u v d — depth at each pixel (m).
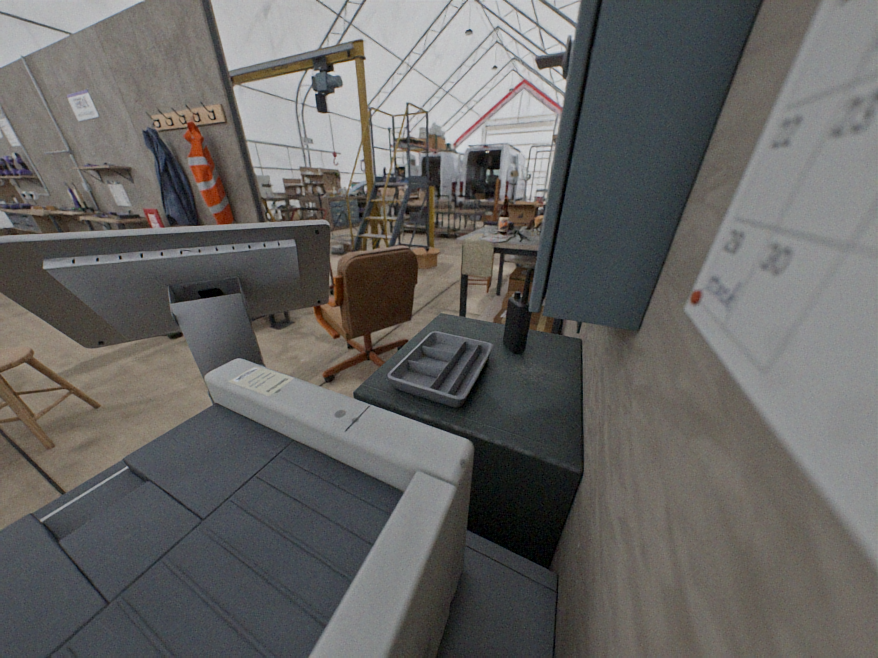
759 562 0.091
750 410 0.108
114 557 0.234
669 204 0.217
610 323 0.269
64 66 2.531
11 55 5.203
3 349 1.434
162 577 0.222
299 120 10.451
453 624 0.346
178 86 2.068
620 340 0.324
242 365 0.406
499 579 0.386
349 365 1.959
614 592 0.197
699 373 0.148
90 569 0.227
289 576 0.222
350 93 11.522
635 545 0.180
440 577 0.250
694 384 0.151
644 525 0.174
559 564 0.403
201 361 0.843
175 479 0.296
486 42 13.233
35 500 1.198
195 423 0.365
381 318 1.677
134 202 2.959
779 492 0.089
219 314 0.822
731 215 0.146
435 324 0.757
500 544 0.505
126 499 0.277
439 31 11.085
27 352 1.408
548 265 0.275
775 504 0.090
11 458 1.383
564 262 0.265
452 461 0.264
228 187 2.275
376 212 5.039
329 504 0.272
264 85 8.992
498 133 20.405
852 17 0.097
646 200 0.222
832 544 0.072
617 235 0.239
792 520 0.084
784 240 0.105
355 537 0.247
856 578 0.066
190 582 0.218
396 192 5.198
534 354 0.621
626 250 0.241
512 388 0.516
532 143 19.796
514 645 0.331
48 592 0.214
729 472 0.112
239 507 0.270
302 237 0.895
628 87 0.201
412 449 0.276
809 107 0.108
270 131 9.589
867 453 0.065
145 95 2.249
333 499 0.277
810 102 0.108
